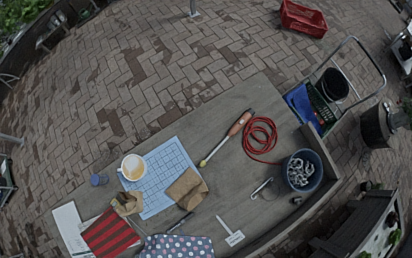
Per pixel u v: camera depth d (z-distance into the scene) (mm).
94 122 1588
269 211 644
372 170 1479
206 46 1753
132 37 1801
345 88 1151
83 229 603
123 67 1711
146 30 1816
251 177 673
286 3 1768
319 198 584
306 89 1286
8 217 1269
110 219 622
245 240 620
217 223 637
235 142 700
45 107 1634
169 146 694
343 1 2121
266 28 1824
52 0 1152
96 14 1941
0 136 1085
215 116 721
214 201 655
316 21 1864
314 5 1993
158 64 1711
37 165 1482
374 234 771
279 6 1933
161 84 1662
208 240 618
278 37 1799
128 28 1836
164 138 703
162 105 1622
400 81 1774
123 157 686
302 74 1696
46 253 1233
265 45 1765
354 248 759
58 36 1896
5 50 1096
